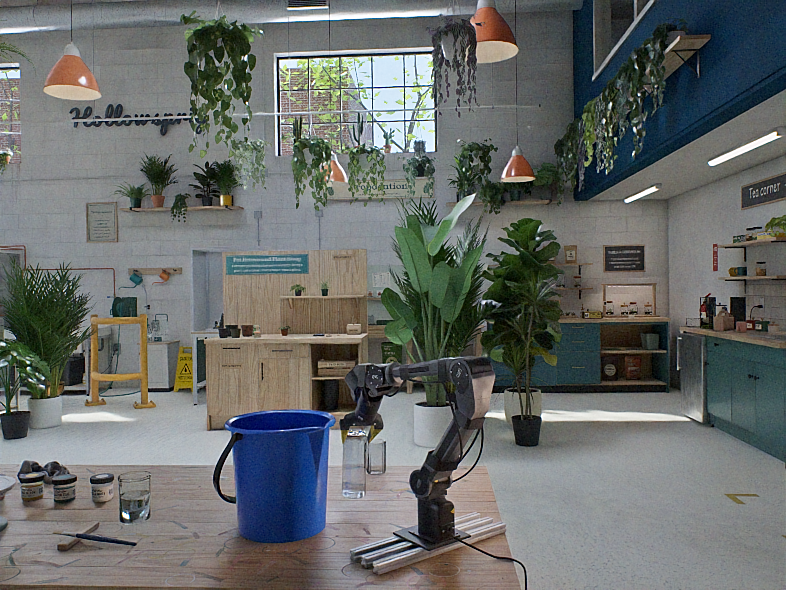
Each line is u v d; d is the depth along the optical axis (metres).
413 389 8.671
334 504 1.807
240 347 6.275
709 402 6.062
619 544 3.424
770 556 3.248
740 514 3.840
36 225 9.218
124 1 8.499
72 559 1.462
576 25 8.485
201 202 9.062
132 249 9.131
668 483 4.452
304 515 1.557
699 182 7.281
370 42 8.890
